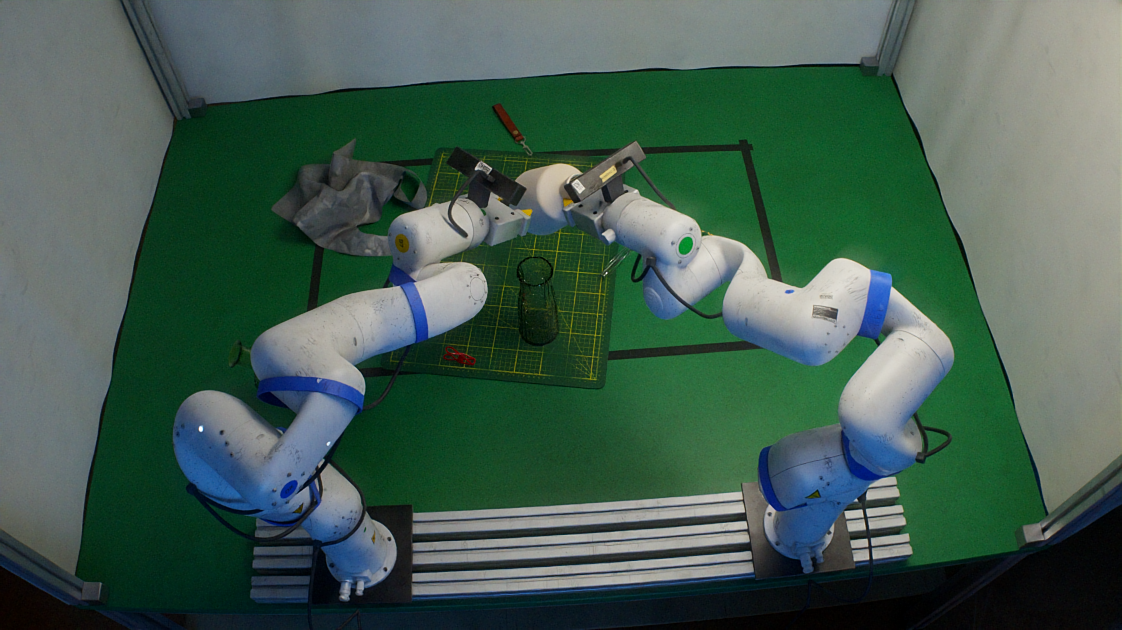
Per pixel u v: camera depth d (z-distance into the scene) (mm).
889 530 1507
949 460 1592
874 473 1075
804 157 2012
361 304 1070
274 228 1934
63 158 1576
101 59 1725
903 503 1550
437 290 1105
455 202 1233
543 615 1956
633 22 2049
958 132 1830
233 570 1510
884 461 972
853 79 2158
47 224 1506
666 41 2110
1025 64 1503
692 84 2150
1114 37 1205
